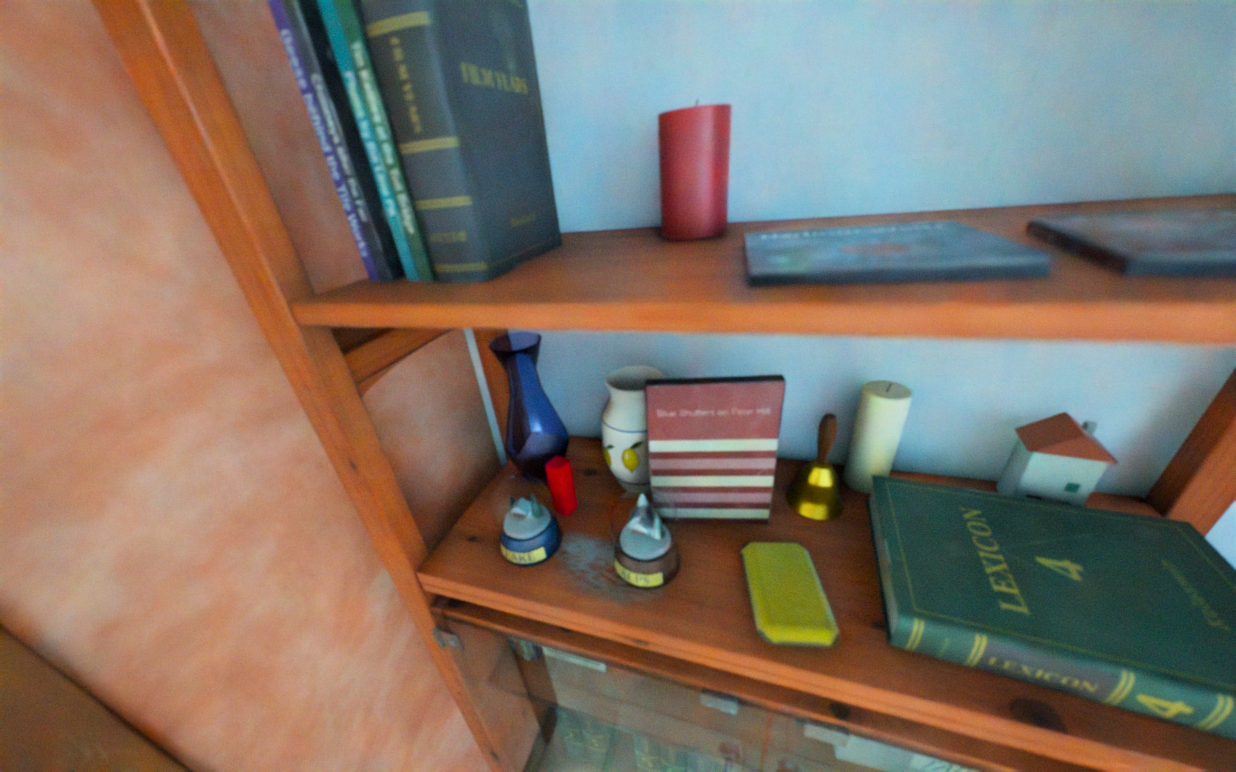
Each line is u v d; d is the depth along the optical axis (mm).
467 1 286
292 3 279
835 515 495
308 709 478
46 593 290
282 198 414
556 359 659
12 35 261
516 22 342
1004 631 330
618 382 540
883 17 371
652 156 480
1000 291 203
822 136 424
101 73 296
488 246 329
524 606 448
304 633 467
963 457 537
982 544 399
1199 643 309
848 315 211
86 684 311
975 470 541
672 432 447
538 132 387
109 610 320
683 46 424
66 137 283
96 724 307
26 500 279
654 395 427
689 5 407
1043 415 486
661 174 392
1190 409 440
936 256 229
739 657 375
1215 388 425
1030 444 447
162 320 336
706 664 396
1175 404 442
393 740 606
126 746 324
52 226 281
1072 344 444
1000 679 337
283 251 328
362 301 315
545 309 263
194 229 351
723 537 487
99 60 295
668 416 438
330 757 510
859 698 352
